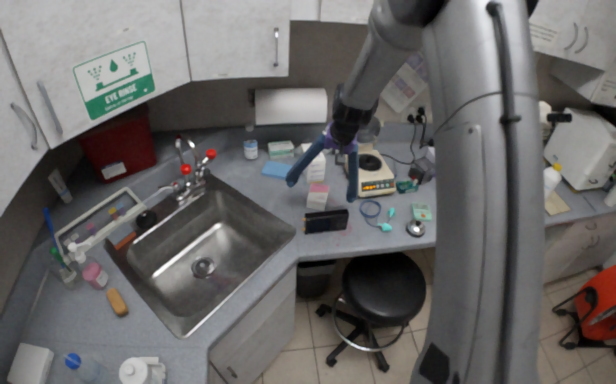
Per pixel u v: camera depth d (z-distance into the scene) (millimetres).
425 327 1672
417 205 1125
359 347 1343
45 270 806
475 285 184
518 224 167
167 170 1124
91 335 692
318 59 1163
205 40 758
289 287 1082
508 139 171
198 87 1169
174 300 996
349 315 1612
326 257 987
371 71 448
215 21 727
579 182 1225
